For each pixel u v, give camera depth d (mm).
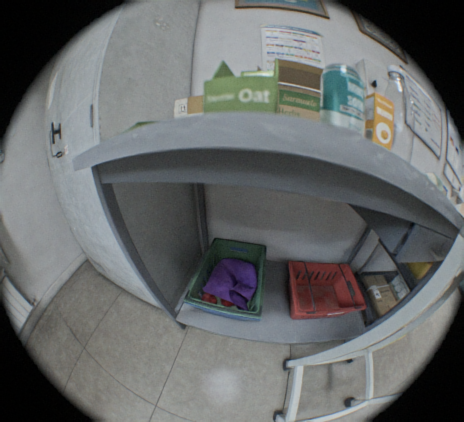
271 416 183
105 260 540
